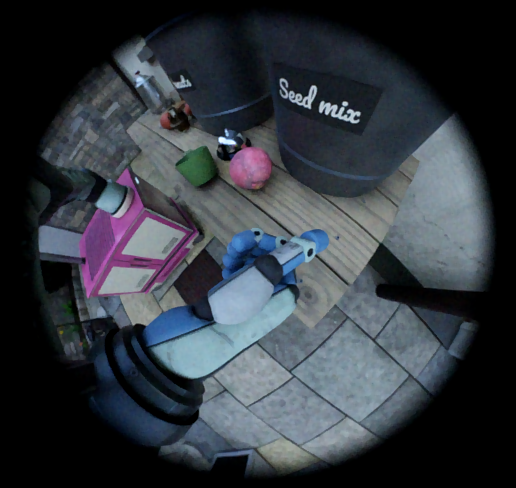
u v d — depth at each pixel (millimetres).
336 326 790
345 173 151
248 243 98
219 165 275
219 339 50
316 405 653
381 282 789
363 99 64
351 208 204
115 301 1203
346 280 183
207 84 170
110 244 532
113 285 632
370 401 568
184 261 1117
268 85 214
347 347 735
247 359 844
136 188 586
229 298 58
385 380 591
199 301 62
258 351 847
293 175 230
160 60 126
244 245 96
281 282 84
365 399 583
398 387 545
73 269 1475
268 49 72
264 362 819
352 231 197
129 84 928
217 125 271
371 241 187
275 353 823
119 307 1172
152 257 781
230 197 251
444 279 341
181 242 919
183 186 284
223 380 827
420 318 643
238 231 232
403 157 105
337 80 61
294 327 846
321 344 786
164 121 328
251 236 99
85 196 325
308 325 179
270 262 69
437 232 287
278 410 691
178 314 56
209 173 234
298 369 763
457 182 164
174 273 1111
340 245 196
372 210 196
